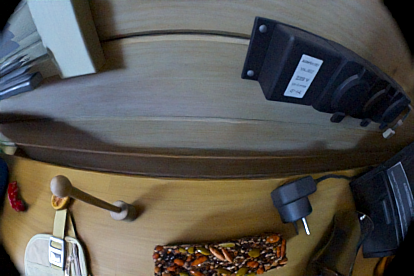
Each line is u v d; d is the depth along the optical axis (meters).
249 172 0.390
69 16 0.068
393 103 0.101
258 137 0.252
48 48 0.083
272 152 0.299
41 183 0.144
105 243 0.122
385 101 0.095
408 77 0.093
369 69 0.080
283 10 0.092
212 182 0.172
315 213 0.149
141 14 0.098
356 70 0.084
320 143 0.272
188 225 0.144
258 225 0.145
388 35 0.068
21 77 0.078
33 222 0.110
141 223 0.140
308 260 0.116
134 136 0.250
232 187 0.169
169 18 0.104
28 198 0.126
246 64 0.136
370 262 0.091
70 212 0.133
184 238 0.135
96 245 0.118
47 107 0.176
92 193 0.151
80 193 0.070
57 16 0.064
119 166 0.366
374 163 0.446
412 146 0.064
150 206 0.152
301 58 0.091
